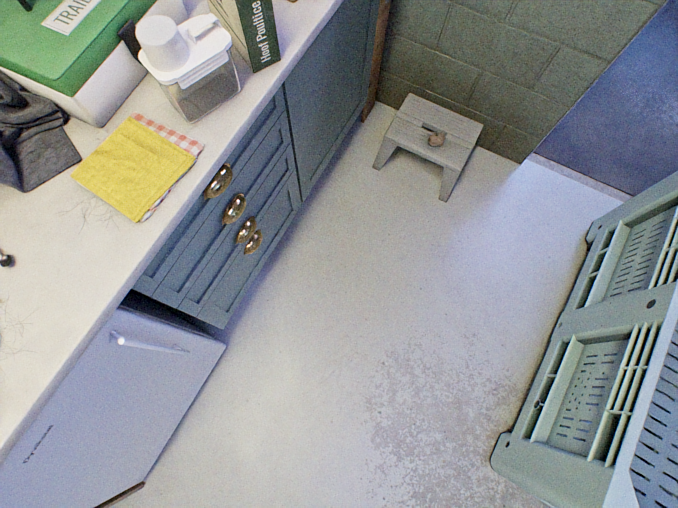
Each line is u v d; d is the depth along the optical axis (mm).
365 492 1327
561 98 1376
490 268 1599
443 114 1561
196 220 831
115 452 978
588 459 904
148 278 767
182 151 702
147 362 903
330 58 1103
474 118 1658
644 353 926
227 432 1383
